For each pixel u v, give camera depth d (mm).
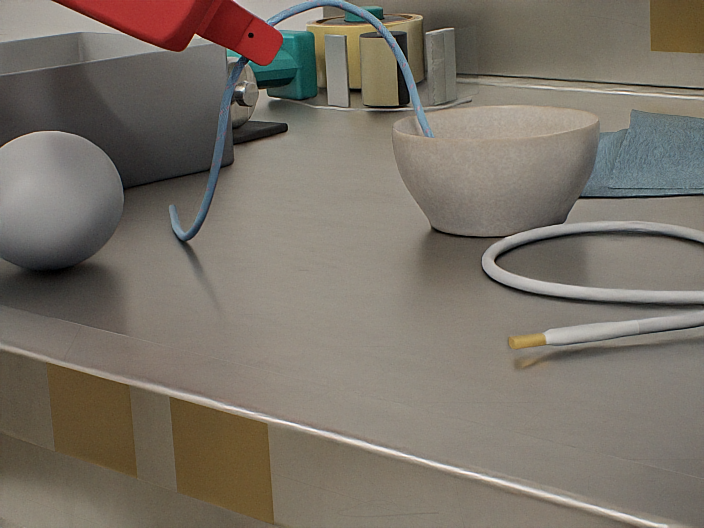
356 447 504
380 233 792
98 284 724
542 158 747
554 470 469
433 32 1156
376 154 1001
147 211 872
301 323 646
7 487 719
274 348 615
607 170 890
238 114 1086
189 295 697
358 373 580
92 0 645
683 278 682
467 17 1291
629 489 452
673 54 1169
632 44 1191
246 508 546
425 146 757
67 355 606
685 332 607
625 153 897
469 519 477
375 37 1149
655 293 643
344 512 514
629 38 1192
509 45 1268
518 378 565
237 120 1086
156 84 939
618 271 698
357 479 506
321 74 1262
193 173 969
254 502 543
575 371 569
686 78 1166
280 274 724
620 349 591
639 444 497
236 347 619
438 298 671
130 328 652
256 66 1208
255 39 742
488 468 473
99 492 671
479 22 1284
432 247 758
